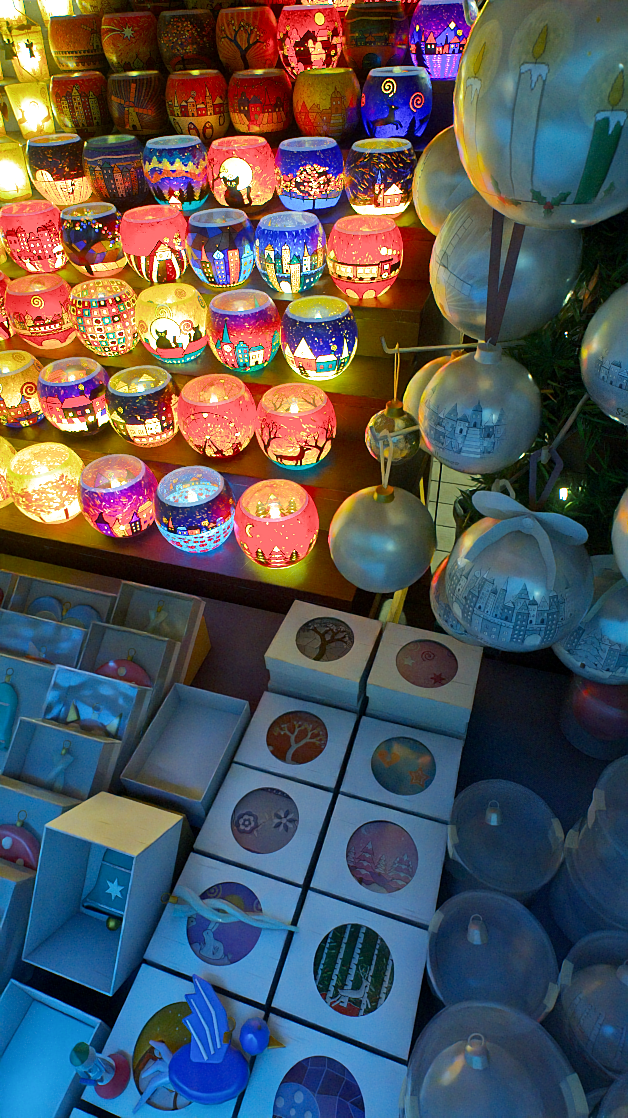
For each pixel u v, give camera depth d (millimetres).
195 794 601
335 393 870
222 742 641
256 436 933
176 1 1165
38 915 493
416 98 935
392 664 632
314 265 915
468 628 430
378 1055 467
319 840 562
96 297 998
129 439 898
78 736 566
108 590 854
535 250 380
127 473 914
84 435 948
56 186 1062
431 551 501
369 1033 449
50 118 1160
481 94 237
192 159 985
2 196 1125
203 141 1072
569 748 655
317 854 578
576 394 478
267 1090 428
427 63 994
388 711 640
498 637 413
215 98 1025
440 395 392
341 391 871
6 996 469
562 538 391
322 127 986
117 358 977
